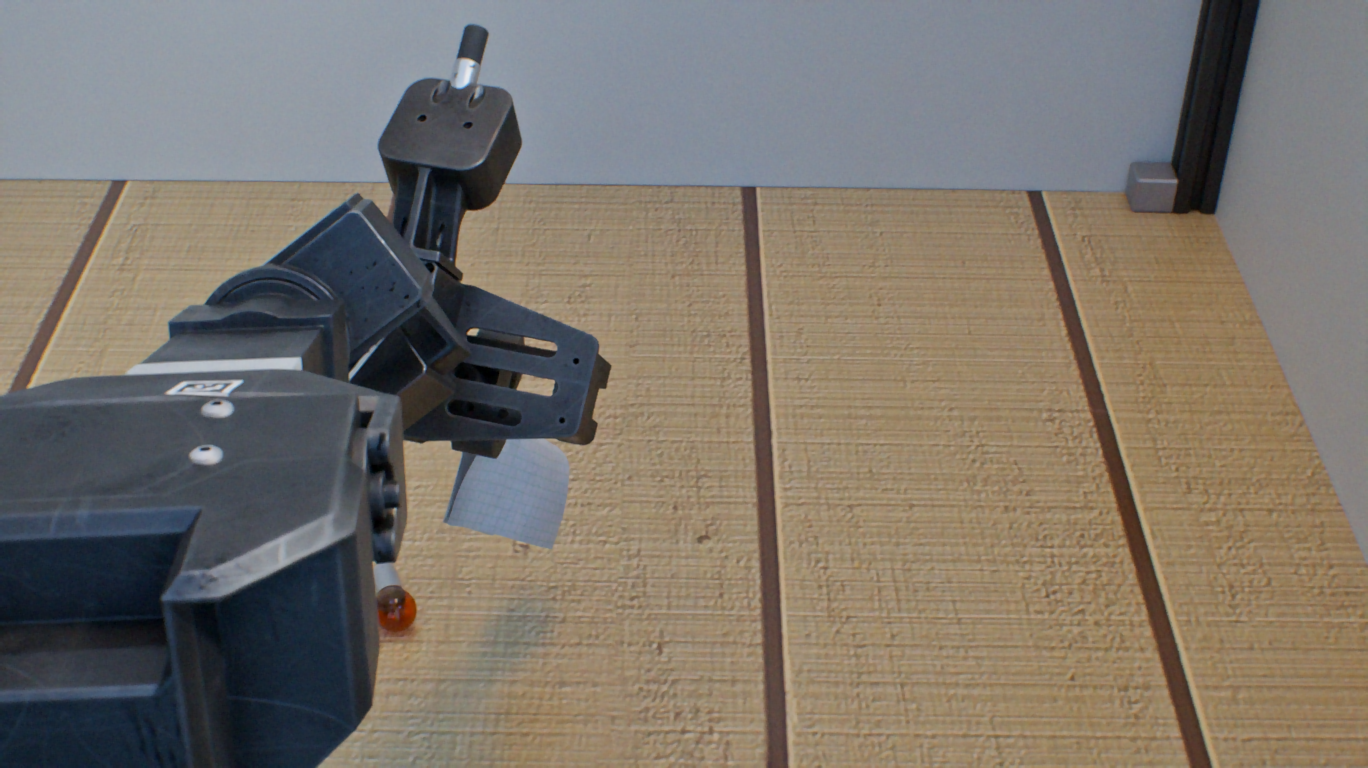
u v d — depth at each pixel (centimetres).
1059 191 143.4
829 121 128.0
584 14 123.2
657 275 121.9
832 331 116.8
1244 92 122.3
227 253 123.6
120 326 116.5
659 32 124.0
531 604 96.3
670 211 128.5
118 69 125.9
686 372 113.1
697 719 89.9
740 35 124.1
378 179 131.1
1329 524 102.1
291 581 30.2
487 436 72.6
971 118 127.8
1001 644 94.3
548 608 96.1
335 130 128.7
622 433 108.1
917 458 106.5
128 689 28.5
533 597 96.8
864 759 87.9
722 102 127.2
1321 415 107.0
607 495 103.6
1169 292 120.9
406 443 107.2
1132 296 120.4
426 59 125.3
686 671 92.5
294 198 129.5
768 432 108.3
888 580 98.1
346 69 125.8
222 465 32.6
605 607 96.2
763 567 98.8
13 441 33.6
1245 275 121.8
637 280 121.3
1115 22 123.3
